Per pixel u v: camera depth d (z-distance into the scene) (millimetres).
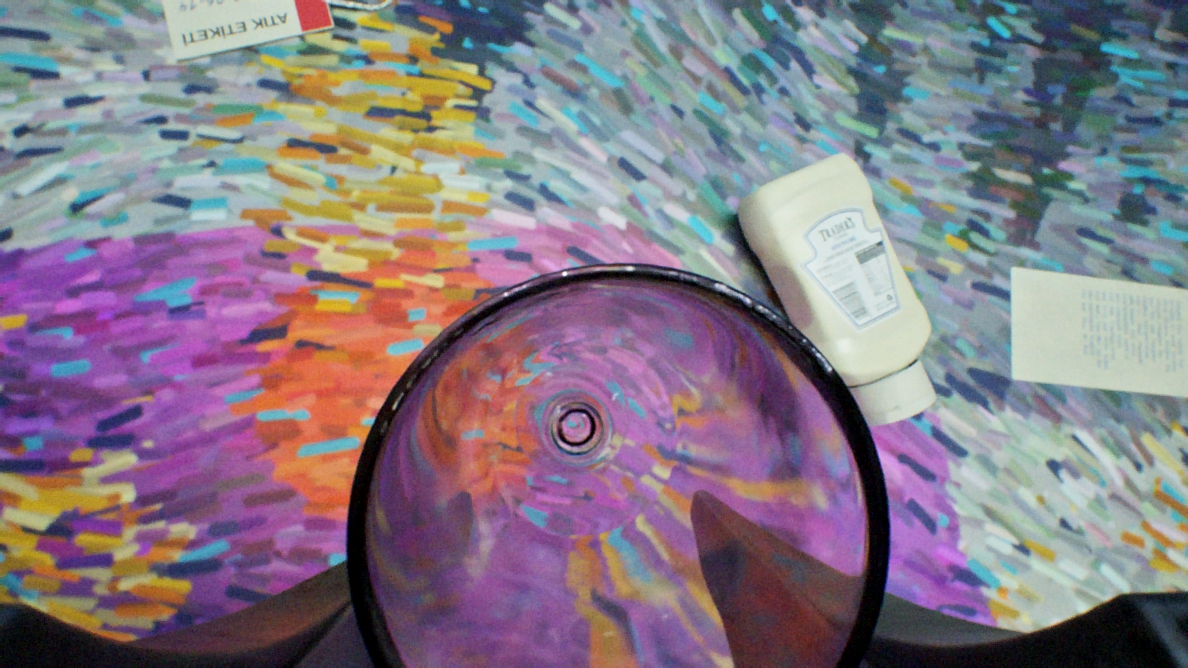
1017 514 377
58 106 347
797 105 397
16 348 328
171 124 353
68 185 342
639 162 380
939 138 405
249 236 349
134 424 330
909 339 337
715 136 388
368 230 357
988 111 412
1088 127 419
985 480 378
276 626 73
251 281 346
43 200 340
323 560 331
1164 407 398
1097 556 379
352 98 366
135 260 341
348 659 83
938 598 365
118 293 338
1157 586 381
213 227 348
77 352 331
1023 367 390
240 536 328
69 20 354
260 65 363
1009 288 397
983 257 397
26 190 339
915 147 402
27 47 349
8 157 340
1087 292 402
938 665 57
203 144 353
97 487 324
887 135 401
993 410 384
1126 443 391
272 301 346
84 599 316
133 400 331
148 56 356
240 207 351
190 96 356
